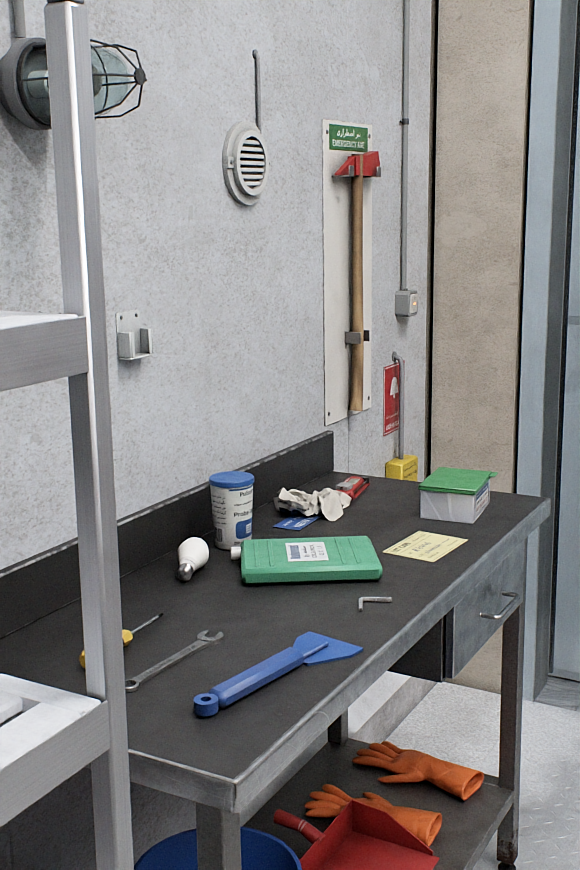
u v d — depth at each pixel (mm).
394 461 3039
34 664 1506
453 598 1788
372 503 2271
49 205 1720
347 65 2597
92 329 1017
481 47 2971
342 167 2564
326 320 2616
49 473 1780
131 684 1435
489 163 3024
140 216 1932
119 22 1832
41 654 1538
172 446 2089
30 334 944
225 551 1974
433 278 3227
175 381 2077
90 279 1008
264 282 2342
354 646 1538
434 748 3020
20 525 1730
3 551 1701
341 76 2573
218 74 2110
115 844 1134
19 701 1101
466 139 3043
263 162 2253
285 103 2350
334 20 2515
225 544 1974
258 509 2239
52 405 1770
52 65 970
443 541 2011
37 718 1057
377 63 2741
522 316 3122
